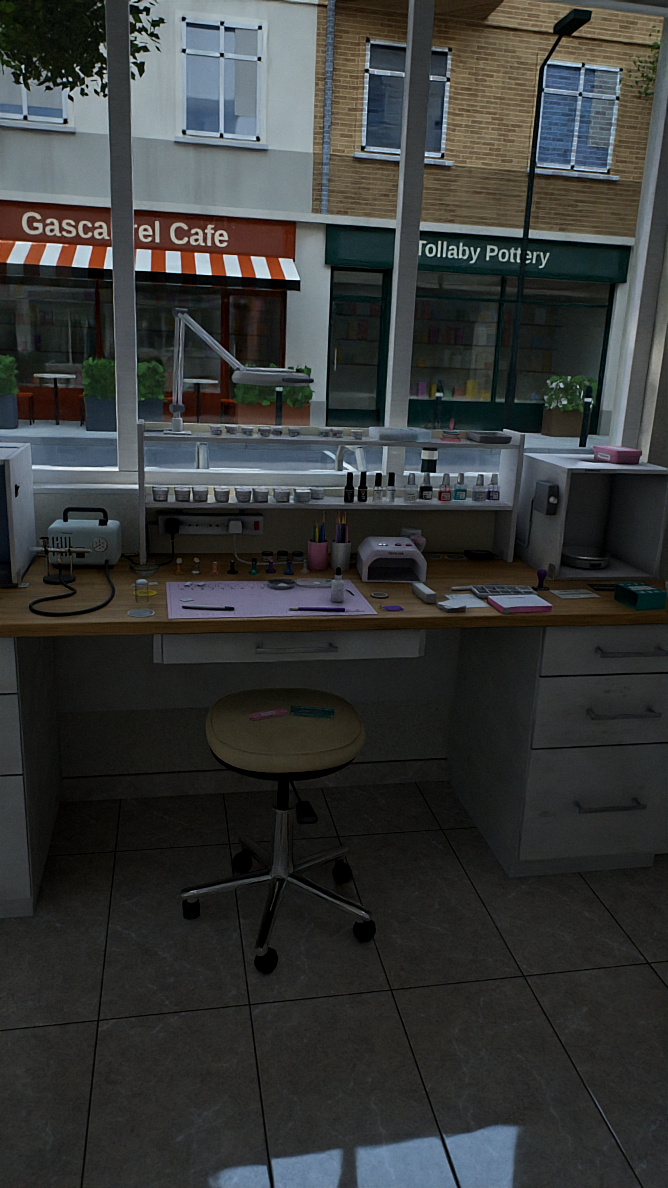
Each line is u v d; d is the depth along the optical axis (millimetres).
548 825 2148
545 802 2126
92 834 2359
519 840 2157
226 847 2327
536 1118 1542
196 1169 1418
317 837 2394
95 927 1988
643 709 2103
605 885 2234
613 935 2041
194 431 2277
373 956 1934
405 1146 1476
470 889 2192
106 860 2245
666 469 2220
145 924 2006
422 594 2012
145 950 1921
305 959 1915
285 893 2143
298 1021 1739
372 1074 1619
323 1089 1582
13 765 1839
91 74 6161
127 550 2351
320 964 1902
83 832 2367
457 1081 1612
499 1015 1778
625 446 2618
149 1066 1615
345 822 2476
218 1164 1429
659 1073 1651
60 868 2203
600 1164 1459
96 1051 1643
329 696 2043
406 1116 1534
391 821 2492
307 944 1964
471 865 2295
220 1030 1707
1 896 1920
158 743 2529
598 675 2055
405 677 2583
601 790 2148
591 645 2024
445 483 2355
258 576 2164
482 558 2447
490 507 2370
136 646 2397
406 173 2280
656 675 2082
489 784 2351
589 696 2063
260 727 1845
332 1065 1636
